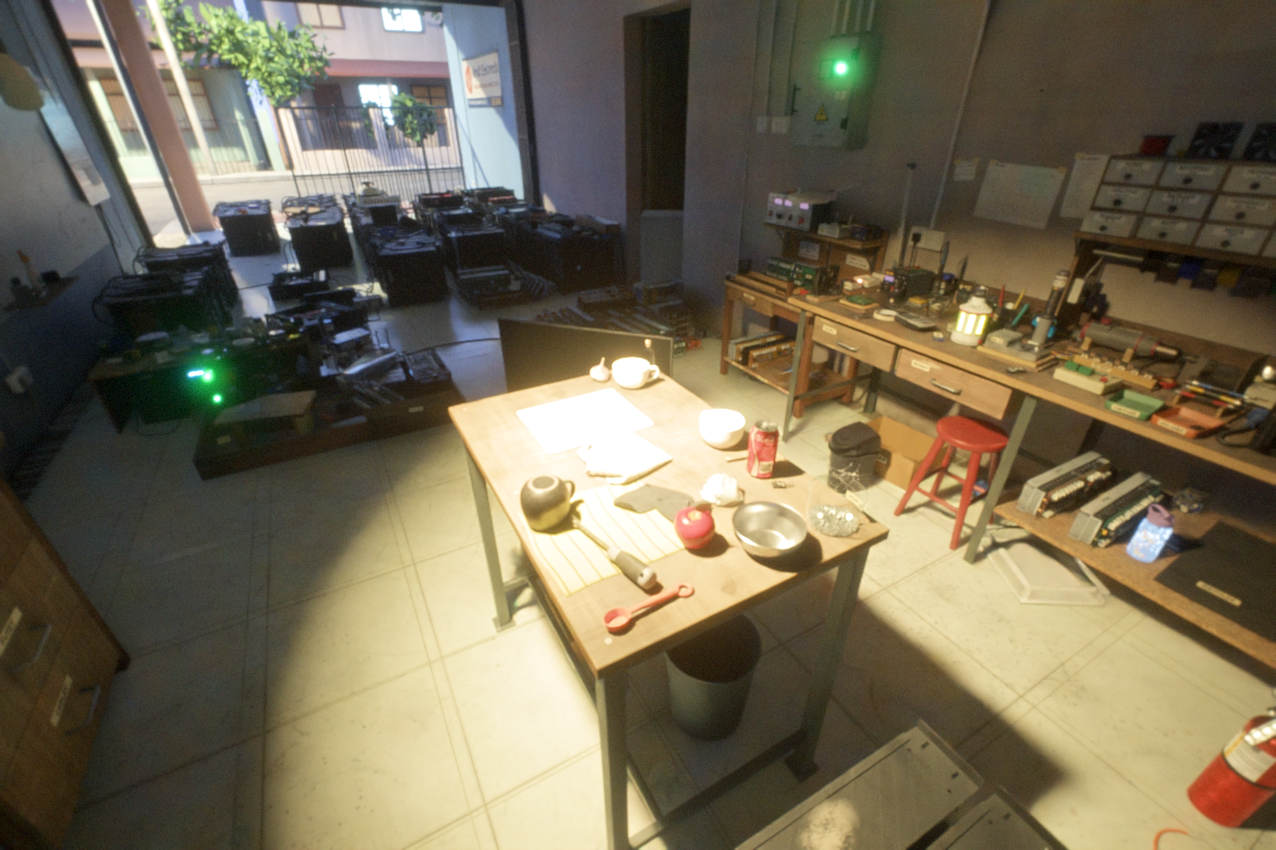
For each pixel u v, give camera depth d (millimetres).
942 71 2450
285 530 2351
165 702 1667
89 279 4211
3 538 1371
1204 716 1611
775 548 942
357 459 2829
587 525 1077
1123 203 1809
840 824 944
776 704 1651
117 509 2482
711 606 900
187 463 2805
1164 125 1875
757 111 3460
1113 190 1823
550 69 5856
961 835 928
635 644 837
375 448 2920
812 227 3099
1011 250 2387
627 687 1678
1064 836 1348
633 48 4607
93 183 4689
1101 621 1911
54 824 1272
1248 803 1309
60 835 1281
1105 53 1961
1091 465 2050
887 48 2640
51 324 3473
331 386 3482
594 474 1214
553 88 5907
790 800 1421
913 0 2482
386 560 2190
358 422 2918
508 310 4935
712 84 3754
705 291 4420
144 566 2168
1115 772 1477
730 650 1651
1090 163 2074
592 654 822
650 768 1492
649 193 5212
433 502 2514
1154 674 1732
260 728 1595
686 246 4494
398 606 1986
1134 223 1783
